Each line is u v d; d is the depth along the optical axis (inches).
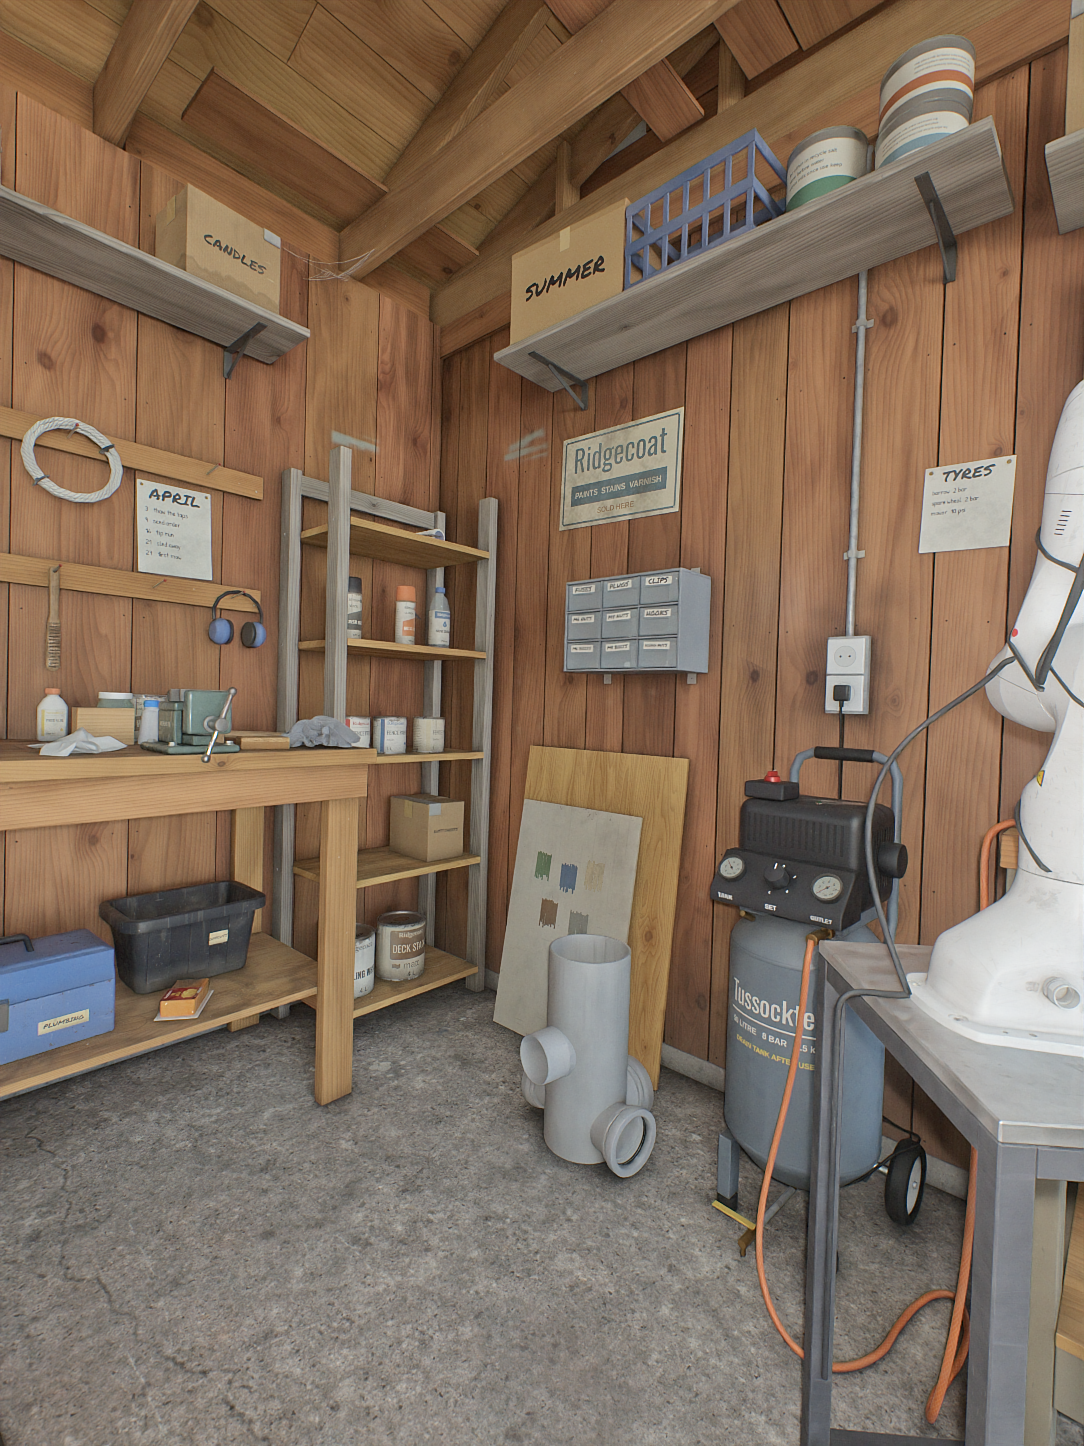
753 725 70.56
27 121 66.29
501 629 96.24
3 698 66.41
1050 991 23.38
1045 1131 18.94
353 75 78.13
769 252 60.26
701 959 74.48
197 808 56.77
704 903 74.27
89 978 57.29
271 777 61.48
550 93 67.77
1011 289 55.65
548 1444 37.61
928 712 60.02
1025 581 54.87
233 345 79.43
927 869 59.53
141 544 74.81
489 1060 77.86
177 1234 51.46
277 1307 45.56
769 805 55.42
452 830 94.04
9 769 46.52
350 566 94.53
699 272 63.30
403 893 103.24
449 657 95.07
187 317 74.09
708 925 73.93
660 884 75.45
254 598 81.76
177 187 76.47
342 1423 38.39
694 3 56.76
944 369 58.90
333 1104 68.53
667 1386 41.02
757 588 70.37
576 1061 60.72
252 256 73.44
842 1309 46.68
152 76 63.70
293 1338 43.39
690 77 80.57
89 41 70.36
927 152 49.36
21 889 68.01
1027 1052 23.00
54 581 67.46
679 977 76.33
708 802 74.03
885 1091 61.72
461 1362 42.14
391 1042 81.29
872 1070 50.81
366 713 97.27
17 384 66.41
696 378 75.39
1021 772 54.97
